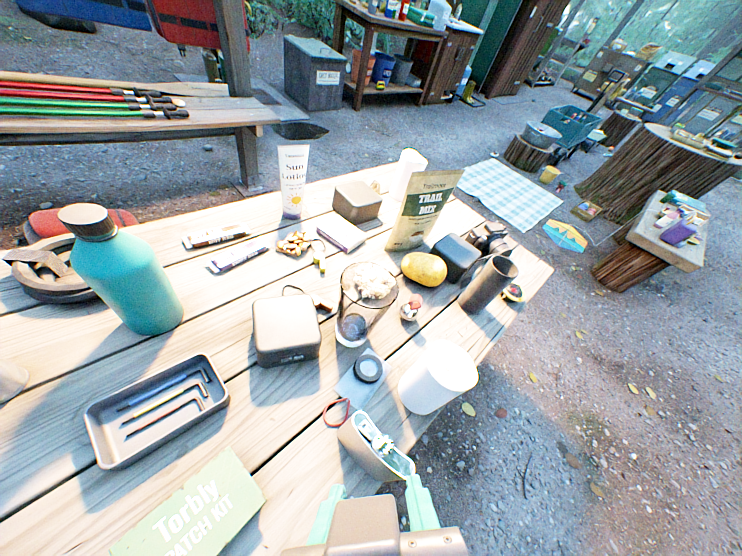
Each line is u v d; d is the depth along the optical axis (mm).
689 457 1469
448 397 375
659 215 2212
